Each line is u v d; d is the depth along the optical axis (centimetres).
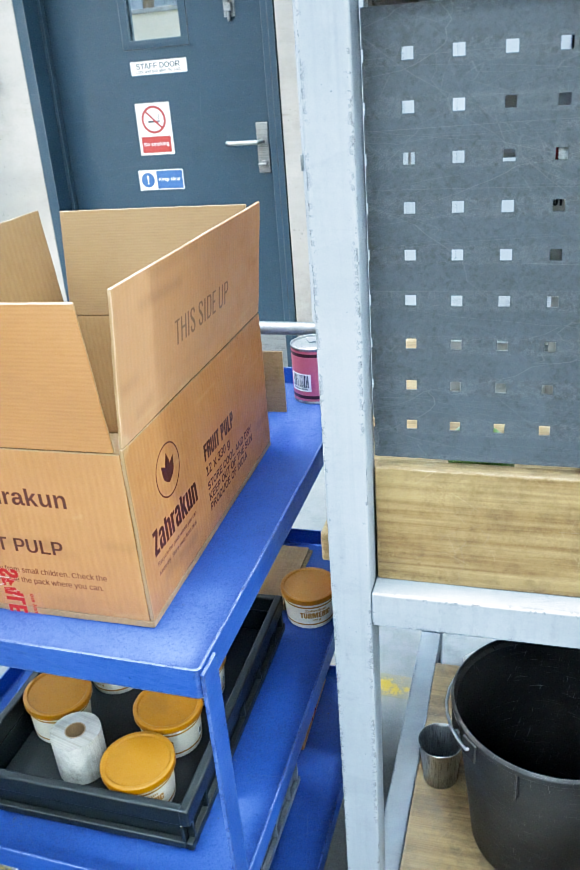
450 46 56.6
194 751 101.2
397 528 74.9
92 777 97.4
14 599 80.0
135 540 72.6
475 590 75.0
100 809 89.5
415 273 64.5
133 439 70.5
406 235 63.3
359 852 92.9
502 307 63.7
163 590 78.1
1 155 325.3
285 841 125.1
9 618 79.7
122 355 65.8
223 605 79.3
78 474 70.9
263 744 103.2
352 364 66.3
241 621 76.4
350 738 85.1
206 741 102.6
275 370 119.7
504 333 64.5
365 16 57.3
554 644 72.6
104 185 331.8
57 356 64.4
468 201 60.9
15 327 63.9
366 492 71.3
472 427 68.8
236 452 97.8
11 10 297.8
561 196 58.9
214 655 68.7
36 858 86.7
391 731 164.5
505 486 69.9
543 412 66.5
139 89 310.2
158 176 323.5
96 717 99.3
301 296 315.5
